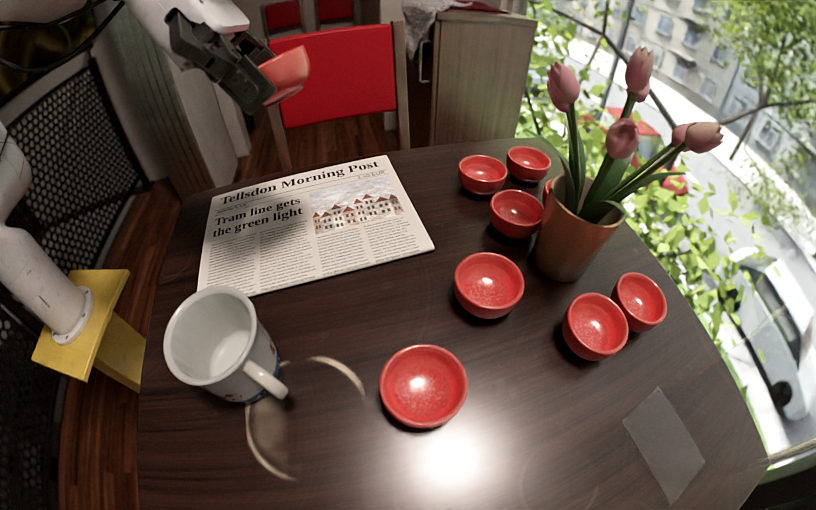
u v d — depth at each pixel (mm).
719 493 157
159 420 221
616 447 217
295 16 2368
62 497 449
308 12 2450
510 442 232
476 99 1134
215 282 326
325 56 729
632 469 201
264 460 214
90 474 577
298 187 439
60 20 104
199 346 245
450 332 303
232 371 192
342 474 213
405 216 399
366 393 262
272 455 218
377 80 817
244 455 215
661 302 283
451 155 509
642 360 273
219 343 272
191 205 430
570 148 285
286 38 665
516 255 369
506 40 960
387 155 506
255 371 201
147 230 1434
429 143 1249
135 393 849
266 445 224
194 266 350
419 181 460
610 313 285
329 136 2014
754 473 154
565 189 296
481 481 211
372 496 202
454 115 1170
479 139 1284
